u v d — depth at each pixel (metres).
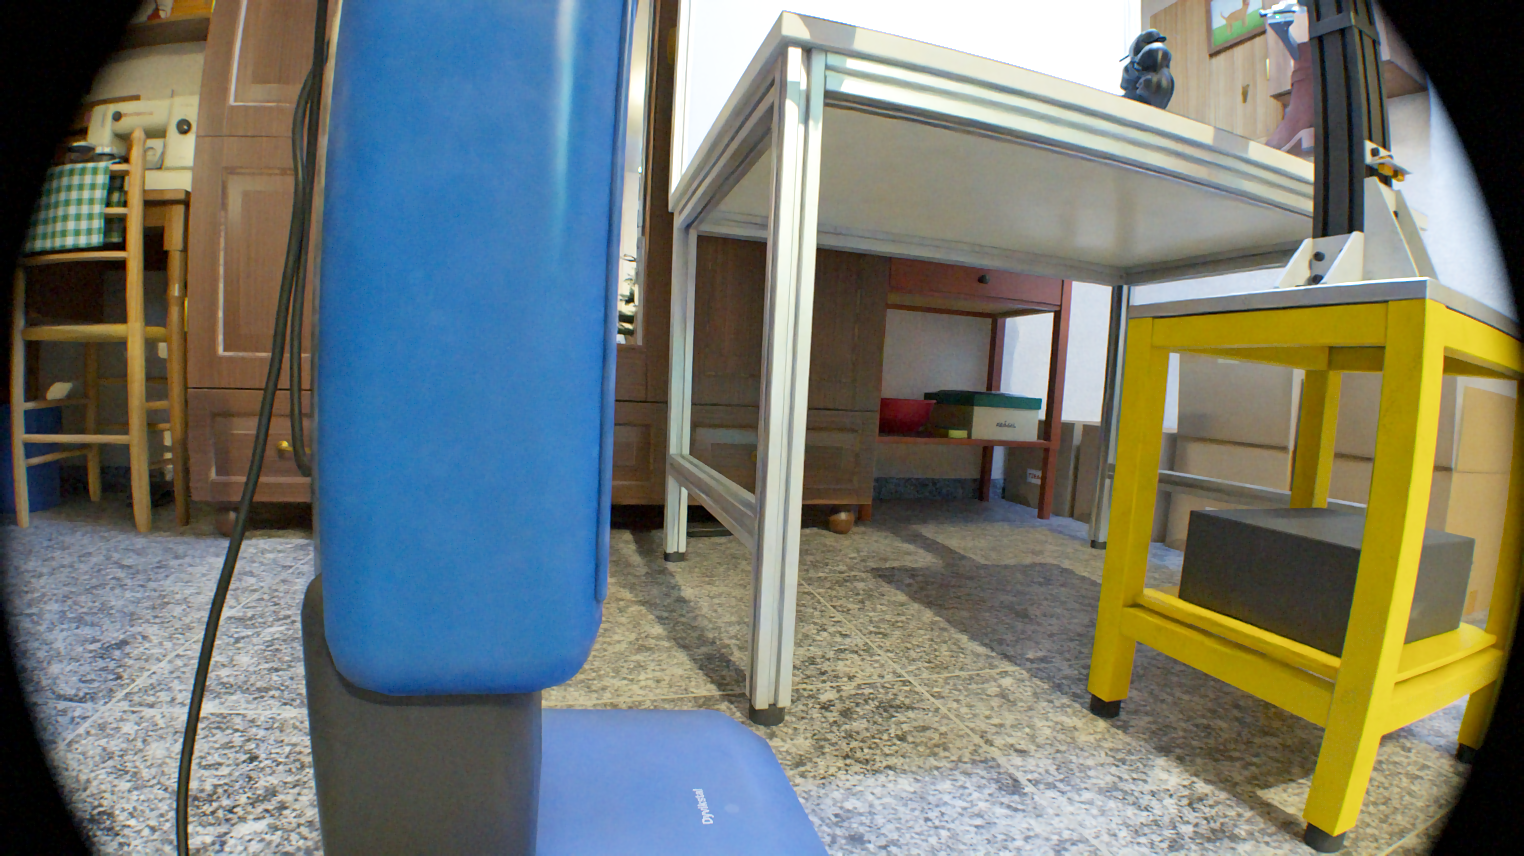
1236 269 1.271
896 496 2.310
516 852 0.343
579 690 0.769
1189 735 0.706
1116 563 0.741
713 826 0.425
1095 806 0.576
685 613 1.050
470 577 0.293
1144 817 0.557
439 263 0.274
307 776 0.551
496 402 0.287
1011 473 2.365
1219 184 0.798
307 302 1.264
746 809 0.449
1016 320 2.361
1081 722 0.739
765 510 0.678
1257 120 1.812
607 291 0.311
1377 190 0.573
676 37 1.266
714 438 1.522
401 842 0.323
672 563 1.338
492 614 0.298
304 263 0.399
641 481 1.495
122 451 1.673
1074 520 2.053
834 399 1.584
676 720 0.563
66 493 1.602
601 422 0.319
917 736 0.701
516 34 0.269
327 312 0.272
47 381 1.582
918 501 2.280
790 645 0.705
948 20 1.413
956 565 1.434
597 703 0.740
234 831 0.463
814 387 1.567
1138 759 0.657
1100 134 0.744
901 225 1.320
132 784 0.489
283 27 1.176
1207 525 0.687
